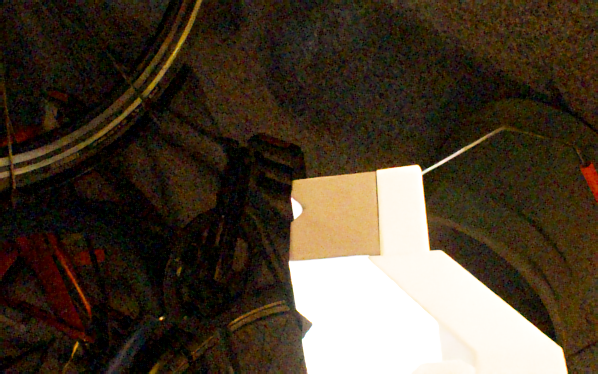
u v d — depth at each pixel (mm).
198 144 2085
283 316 2302
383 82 1718
